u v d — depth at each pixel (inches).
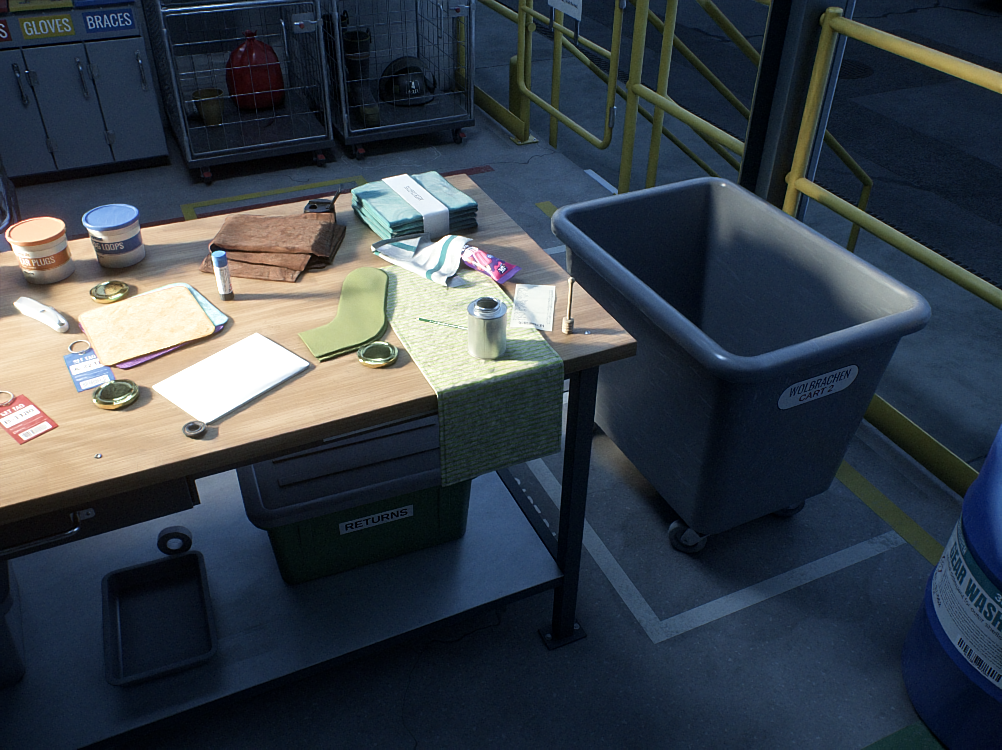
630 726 75.47
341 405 55.89
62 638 70.52
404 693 77.70
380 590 74.92
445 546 79.04
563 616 80.08
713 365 71.51
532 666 80.13
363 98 170.80
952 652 70.38
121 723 64.64
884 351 79.47
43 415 54.56
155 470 51.10
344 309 64.49
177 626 71.43
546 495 97.97
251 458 55.77
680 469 84.86
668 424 84.22
